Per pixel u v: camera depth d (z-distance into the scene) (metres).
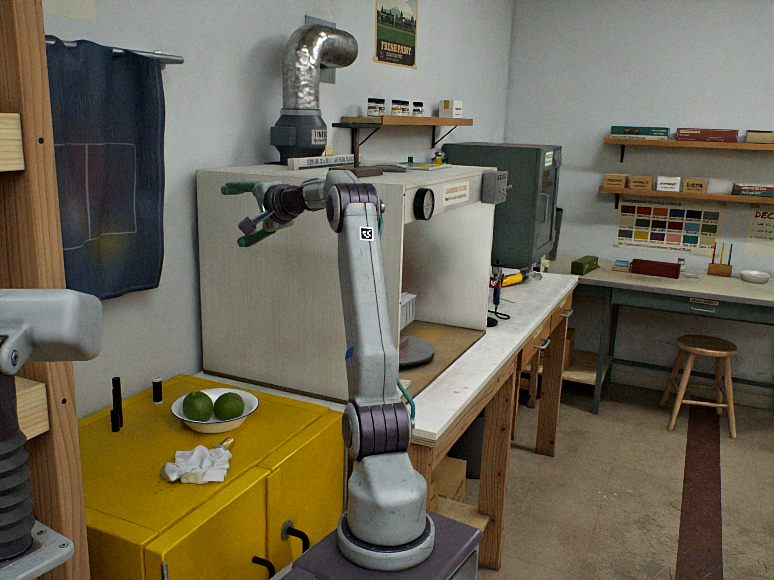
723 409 3.893
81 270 1.271
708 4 3.643
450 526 0.914
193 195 1.729
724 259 3.862
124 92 1.399
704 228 3.870
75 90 1.259
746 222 3.778
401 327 1.924
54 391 0.871
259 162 1.966
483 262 2.162
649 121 3.880
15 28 0.764
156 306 1.660
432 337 2.127
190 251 1.746
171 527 1.115
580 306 4.259
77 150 1.290
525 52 4.087
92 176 1.335
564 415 3.748
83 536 0.946
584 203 4.122
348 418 0.865
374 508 0.812
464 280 2.201
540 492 2.959
